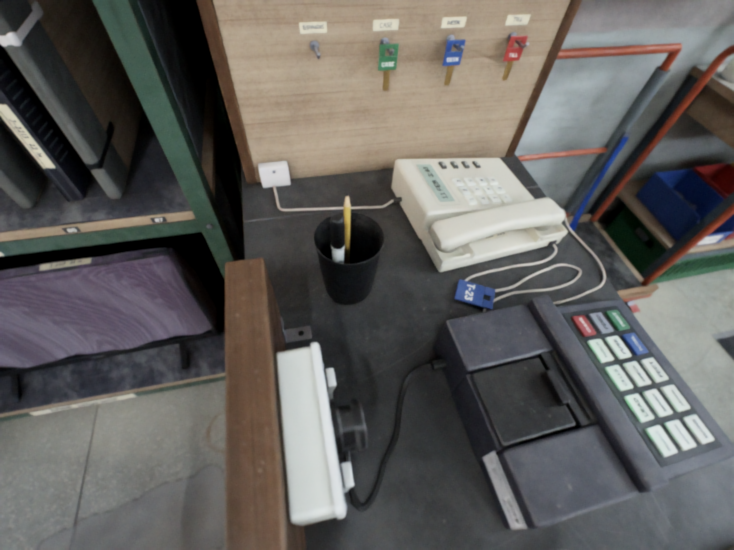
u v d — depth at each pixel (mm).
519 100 587
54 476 1134
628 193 1591
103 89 646
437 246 496
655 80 1118
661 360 415
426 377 424
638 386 386
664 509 357
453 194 539
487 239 528
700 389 1395
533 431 323
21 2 459
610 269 1470
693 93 1159
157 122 506
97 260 859
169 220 652
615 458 313
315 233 416
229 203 1072
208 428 1235
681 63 1210
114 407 1261
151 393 1219
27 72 469
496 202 547
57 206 636
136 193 664
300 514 242
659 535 344
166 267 909
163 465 1165
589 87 1209
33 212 626
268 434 255
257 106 504
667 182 1549
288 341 440
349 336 450
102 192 661
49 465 1150
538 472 304
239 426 258
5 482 1119
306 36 448
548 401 339
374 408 401
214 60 446
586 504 292
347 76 498
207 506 1106
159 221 649
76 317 968
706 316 1592
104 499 1105
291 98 506
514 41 490
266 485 237
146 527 1069
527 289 504
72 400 1147
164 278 939
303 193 597
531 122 1274
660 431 355
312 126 546
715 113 1238
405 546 330
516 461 308
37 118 547
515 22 487
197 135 635
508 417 329
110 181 620
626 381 384
